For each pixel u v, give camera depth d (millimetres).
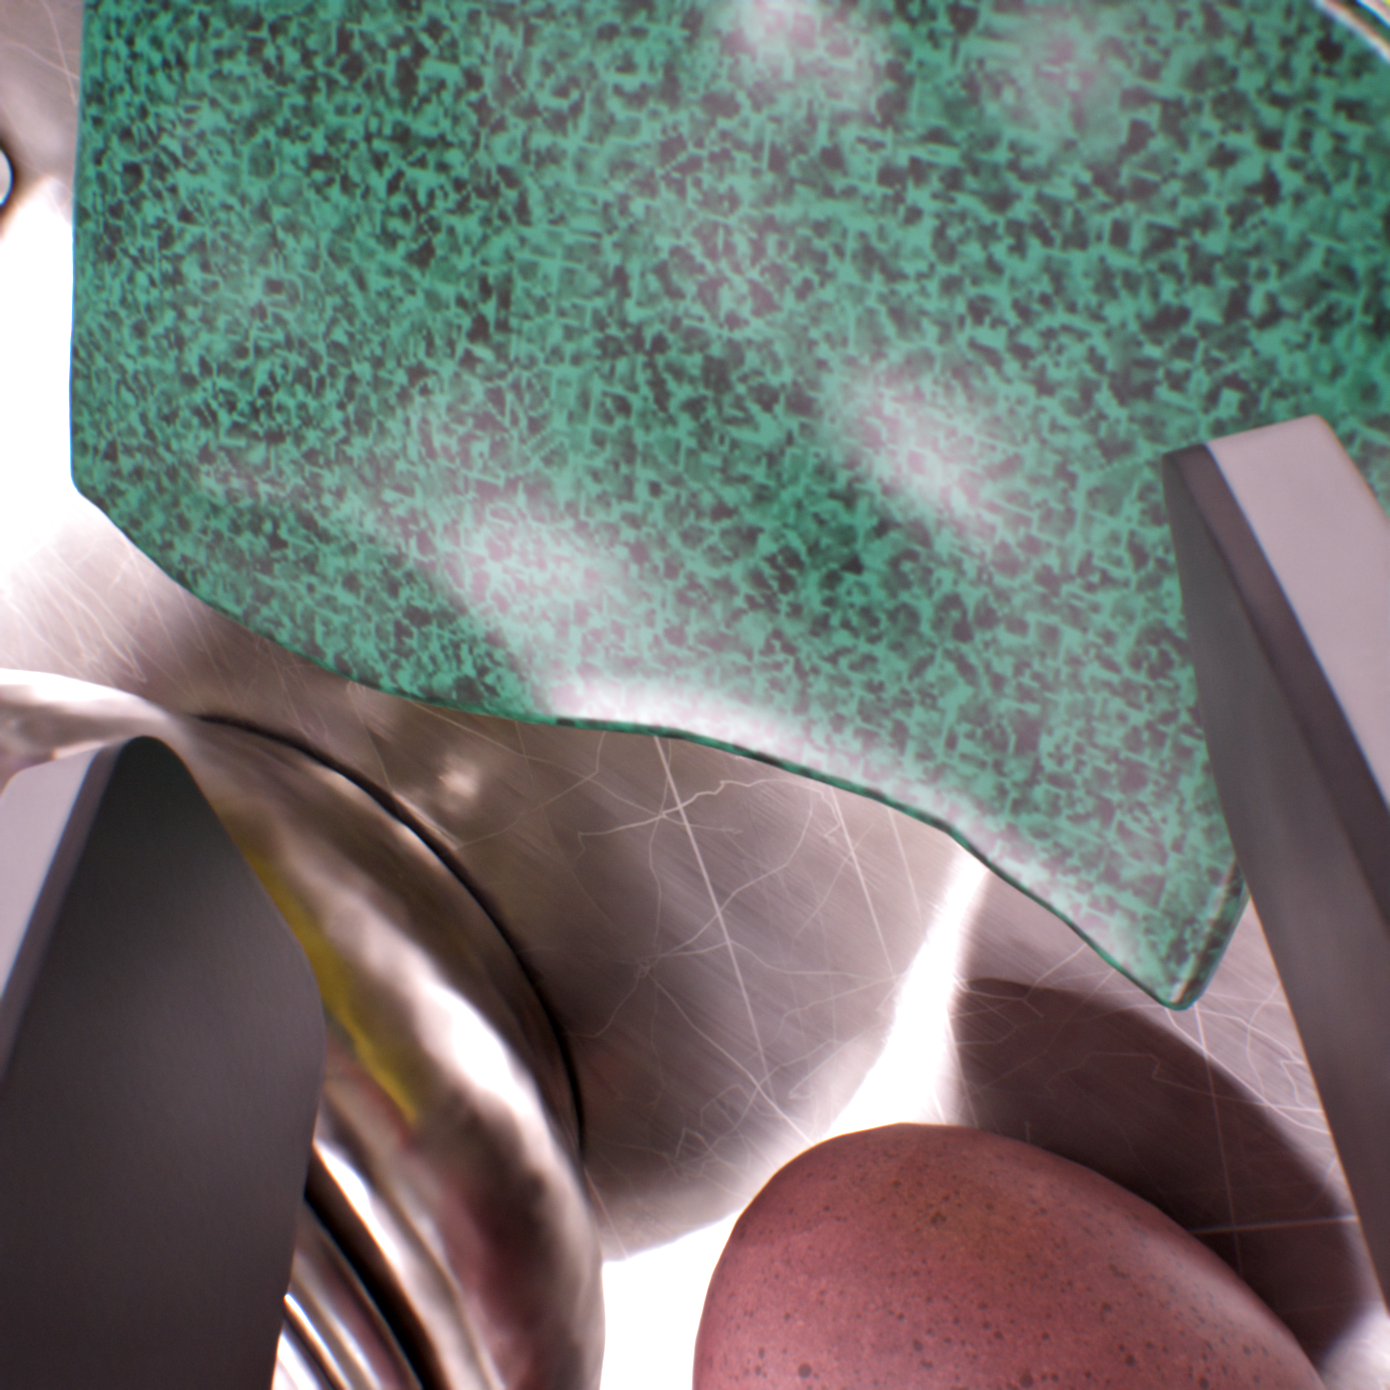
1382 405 88
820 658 115
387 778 183
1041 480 101
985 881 150
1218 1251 156
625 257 110
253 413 131
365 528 131
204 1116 72
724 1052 177
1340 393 89
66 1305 58
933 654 111
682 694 122
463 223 113
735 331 108
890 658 113
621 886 173
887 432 106
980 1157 137
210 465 135
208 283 128
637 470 115
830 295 103
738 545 114
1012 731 110
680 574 118
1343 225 85
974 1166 135
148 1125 68
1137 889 110
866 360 104
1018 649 108
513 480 120
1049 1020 154
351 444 128
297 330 126
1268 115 84
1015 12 88
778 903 164
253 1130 77
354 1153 138
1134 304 93
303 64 114
